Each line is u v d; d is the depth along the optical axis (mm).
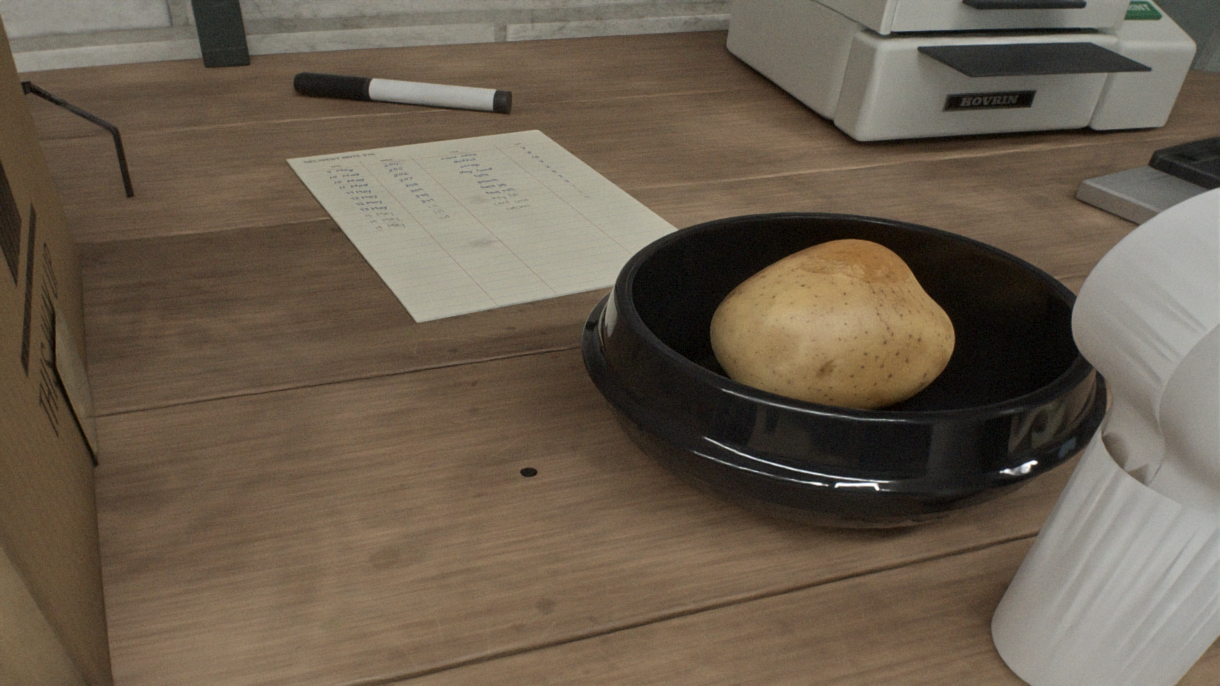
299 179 566
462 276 475
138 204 531
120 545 320
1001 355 379
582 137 639
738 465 291
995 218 556
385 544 325
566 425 382
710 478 308
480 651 290
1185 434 201
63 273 398
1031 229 546
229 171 572
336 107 667
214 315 440
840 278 352
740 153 625
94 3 702
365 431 374
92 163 575
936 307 363
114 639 287
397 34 787
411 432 375
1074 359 327
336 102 675
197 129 625
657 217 539
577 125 656
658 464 329
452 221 525
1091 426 313
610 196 560
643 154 618
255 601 302
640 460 365
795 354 341
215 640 289
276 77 715
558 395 398
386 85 667
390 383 401
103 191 543
